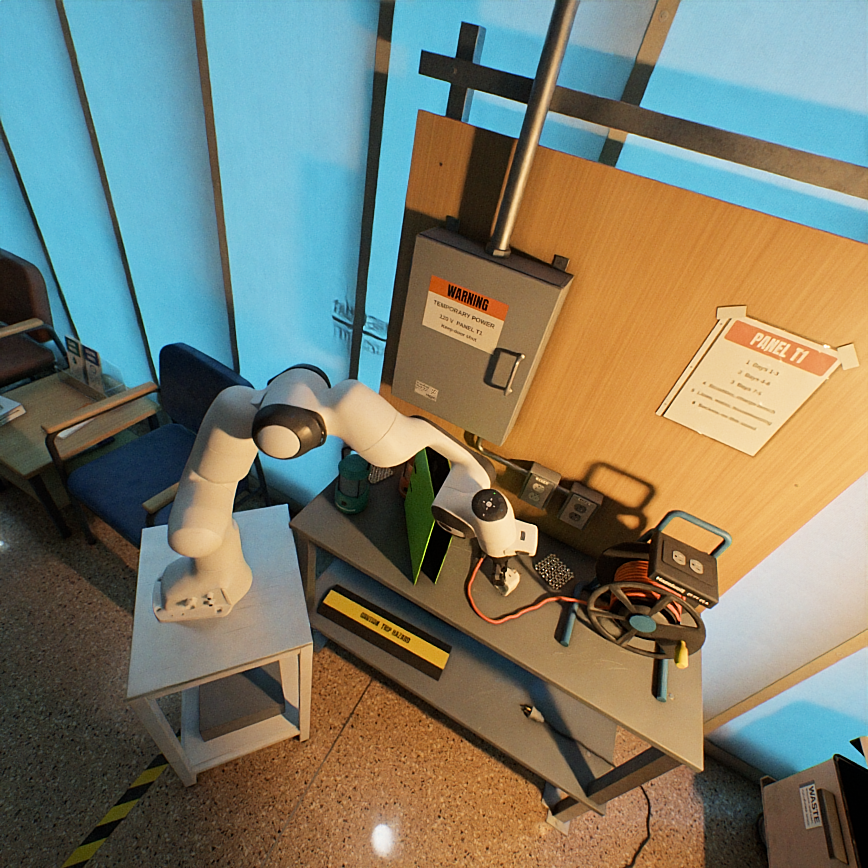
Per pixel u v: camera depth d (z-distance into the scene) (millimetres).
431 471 1269
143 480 1691
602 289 989
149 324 2009
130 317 2048
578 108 826
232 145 1336
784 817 1282
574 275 1000
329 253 1379
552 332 1091
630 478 1201
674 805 1632
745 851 1569
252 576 1161
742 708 1579
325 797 1449
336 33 1052
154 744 1463
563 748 1435
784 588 1270
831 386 890
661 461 1136
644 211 880
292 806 1416
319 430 741
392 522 1349
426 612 1693
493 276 964
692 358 979
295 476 2113
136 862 1259
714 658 1522
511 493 1423
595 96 806
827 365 873
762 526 1104
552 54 768
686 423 1054
